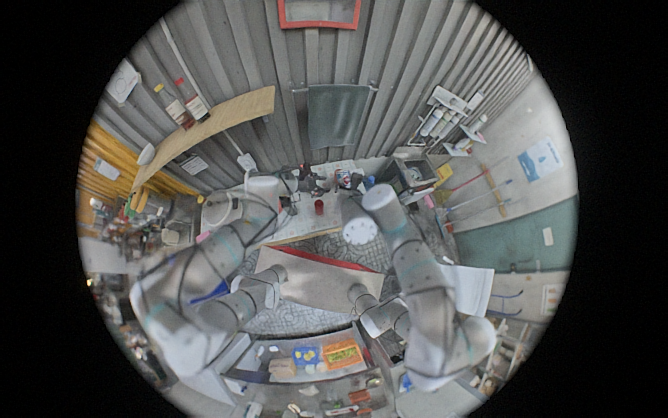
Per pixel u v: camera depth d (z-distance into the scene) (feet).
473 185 3.668
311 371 2.305
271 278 1.797
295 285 2.439
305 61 0.972
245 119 0.914
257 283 1.318
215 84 0.810
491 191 2.653
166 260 0.331
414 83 1.337
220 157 1.942
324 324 3.888
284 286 2.413
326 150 2.938
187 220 2.188
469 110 1.671
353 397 0.907
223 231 0.749
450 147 3.126
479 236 3.591
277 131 2.007
